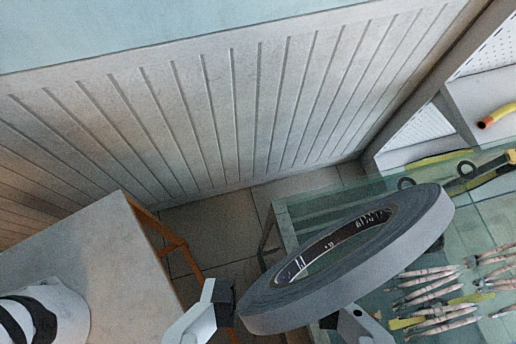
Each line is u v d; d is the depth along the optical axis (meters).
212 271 1.404
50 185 0.970
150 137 0.876
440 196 0.132
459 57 0.851
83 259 0.625
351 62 0.805
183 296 1.367
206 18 0.554
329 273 0.125
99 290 0.607
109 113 0.727
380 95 1.024
